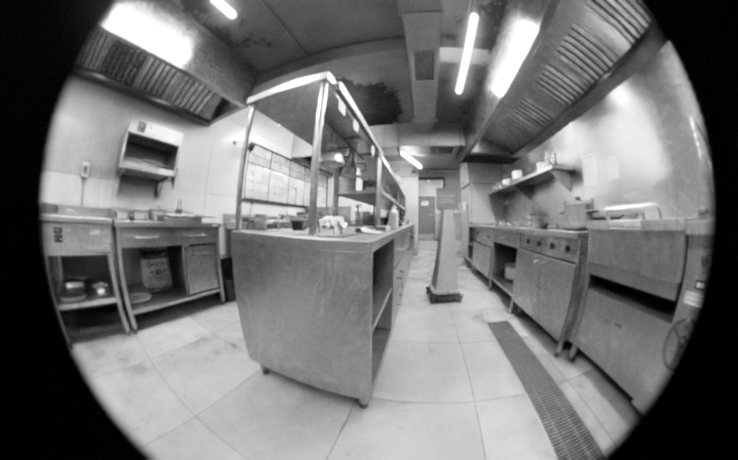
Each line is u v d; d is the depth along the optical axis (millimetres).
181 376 464
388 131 3457
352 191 1927
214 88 1198
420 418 562
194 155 1709
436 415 568
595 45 487
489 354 980
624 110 554
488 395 624
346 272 646
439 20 1057
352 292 638
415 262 4189
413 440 434
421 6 941
